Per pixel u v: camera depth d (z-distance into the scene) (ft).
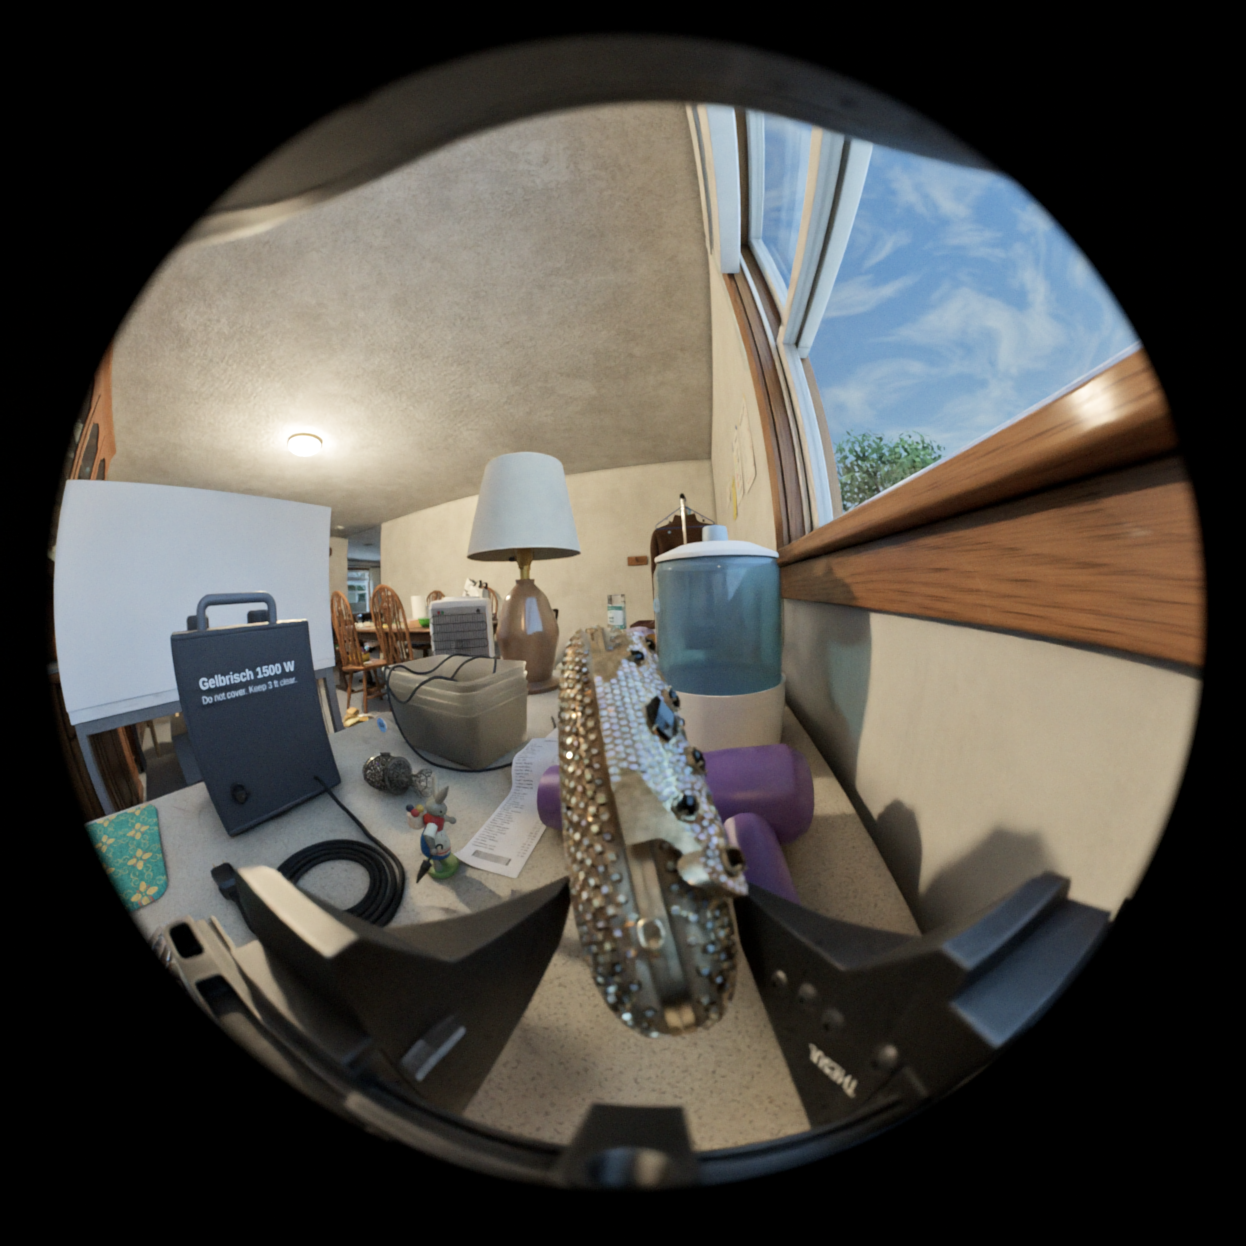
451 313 3.095
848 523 0.780
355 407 4.573
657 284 3.078
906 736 0.645
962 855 0.299
